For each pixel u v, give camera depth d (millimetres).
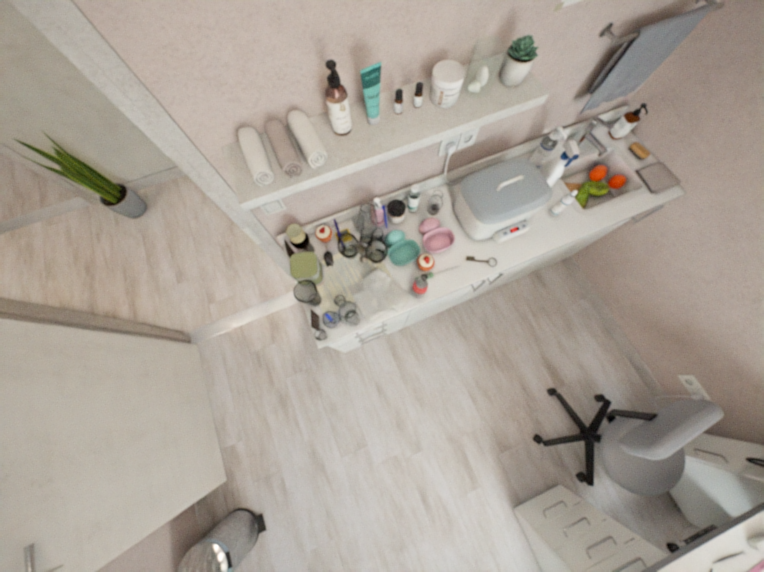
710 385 1493
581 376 1882
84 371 1170
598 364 1903
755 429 1381
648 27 875
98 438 1120
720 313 1328
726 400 1450
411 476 1728
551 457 1747
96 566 958
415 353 1941
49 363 1060
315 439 1795
